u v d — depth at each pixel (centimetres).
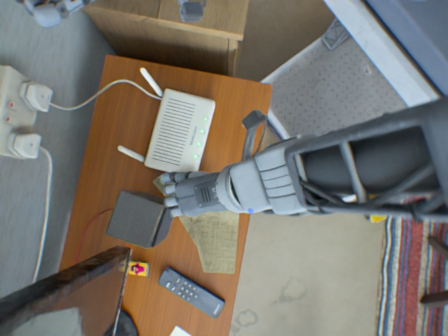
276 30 137.5
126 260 58.4
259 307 127.5
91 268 42.5
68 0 28.8
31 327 29.5
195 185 40.3
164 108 67.5
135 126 70.6
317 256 129.4
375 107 116.1
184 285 65.9
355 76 117.1
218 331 67.0
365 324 127.2
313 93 116.5
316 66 117.3
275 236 130.0
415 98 47.8
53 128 68.8
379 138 18.5
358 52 117.9
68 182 79.8
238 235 68.7
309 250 129.5
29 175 63.4
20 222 63.4
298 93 116.4
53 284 34.2
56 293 33.1
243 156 38.8
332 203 23.1
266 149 30.1
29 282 70.8
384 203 19.1
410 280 128.2
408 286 128.0
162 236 60.4
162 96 71.3
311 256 129.3
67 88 71.4
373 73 117.2
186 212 41.5
